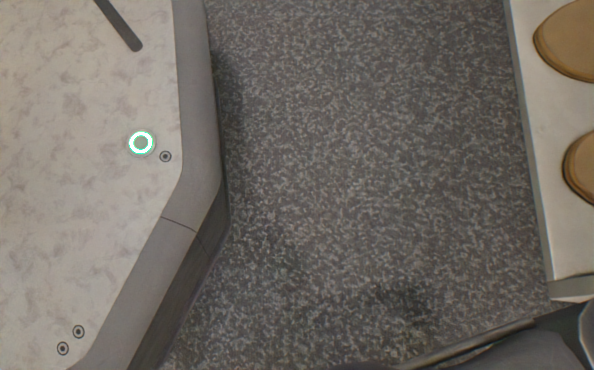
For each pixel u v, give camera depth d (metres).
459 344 0.085
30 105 0.411
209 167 0.342
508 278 0.454
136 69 0.385
